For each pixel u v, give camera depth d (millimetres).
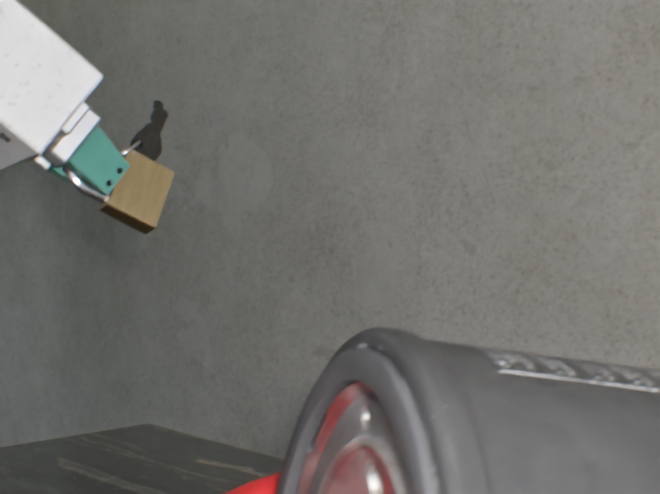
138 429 1410
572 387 309
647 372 341
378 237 1250
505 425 283
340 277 1312
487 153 1103
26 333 2142
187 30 1574
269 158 1421
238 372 1512
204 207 1562
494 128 1094
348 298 1302
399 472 306
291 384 1409
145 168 637
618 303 982
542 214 1049
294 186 1379
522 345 1079
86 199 1883
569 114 1015
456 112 1136
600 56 983
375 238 1255
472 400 289
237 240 1496
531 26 1047
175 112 1615
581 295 1015
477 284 1125
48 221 2023
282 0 1378
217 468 1148
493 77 1091
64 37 1920
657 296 948
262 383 1464
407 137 1200
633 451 289
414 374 294
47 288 2044
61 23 1927
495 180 1096
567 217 1024
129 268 1765
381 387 308
